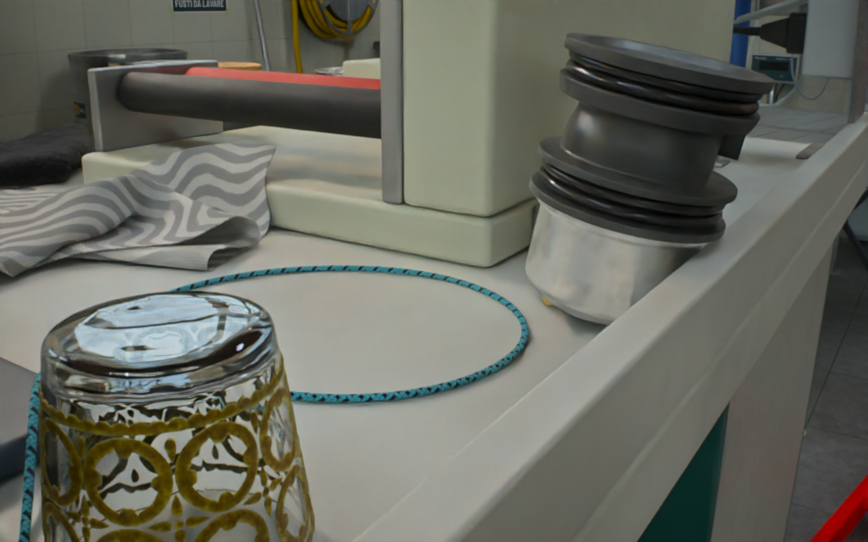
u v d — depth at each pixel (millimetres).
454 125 447
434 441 280
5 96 2672
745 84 320
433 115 452
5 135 2698
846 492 1833
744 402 545
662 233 338
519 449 198
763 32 839
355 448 275
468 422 293
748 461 606
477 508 175
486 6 419
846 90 3701
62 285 433
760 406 608
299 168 589
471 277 450
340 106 528
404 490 252
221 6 3393
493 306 406
